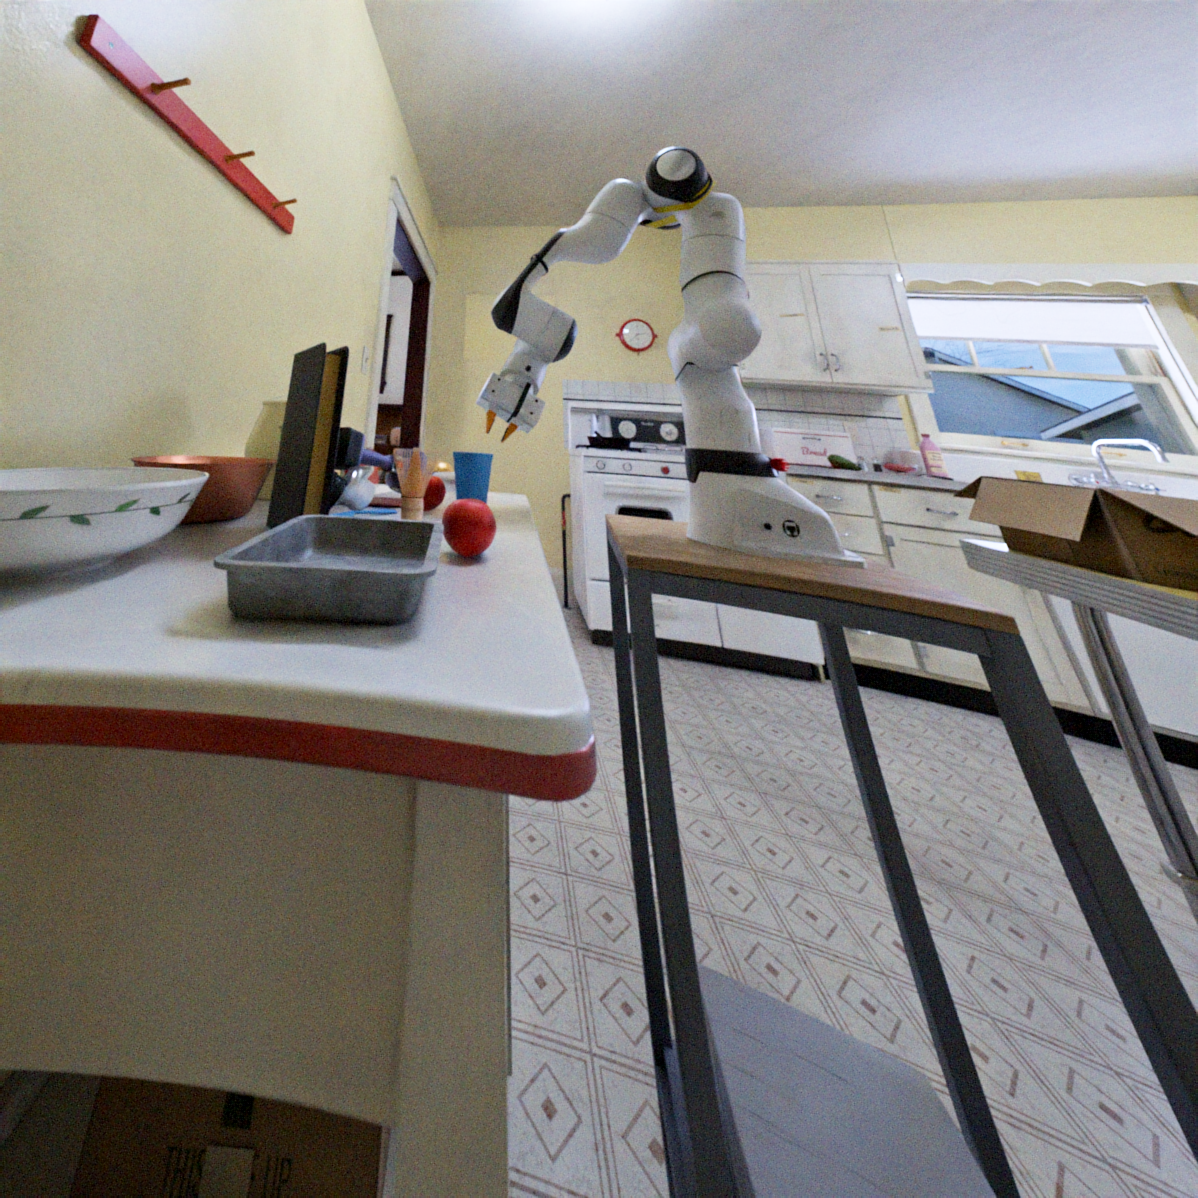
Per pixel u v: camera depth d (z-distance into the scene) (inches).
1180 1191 38.86
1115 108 97.07
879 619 23.13
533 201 137.86
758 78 89.79
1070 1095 41.43
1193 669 89.56
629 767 35.12
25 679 10.64
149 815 11.36
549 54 86.16
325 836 10.84
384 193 91.32
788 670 93.88
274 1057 10.13
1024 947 50.65
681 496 100.97
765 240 131.65
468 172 124.83
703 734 71.81
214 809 11.23
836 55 84.62
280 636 12.09
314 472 22.75
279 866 10.81
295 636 12.12
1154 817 50.18
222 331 41.07
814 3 75.48
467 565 19.55
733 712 78.58
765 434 118.24
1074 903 56.74
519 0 76.23
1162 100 95.47
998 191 123.76
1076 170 115.27
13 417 24.68
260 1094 10.05
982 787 71.29
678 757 66.14
